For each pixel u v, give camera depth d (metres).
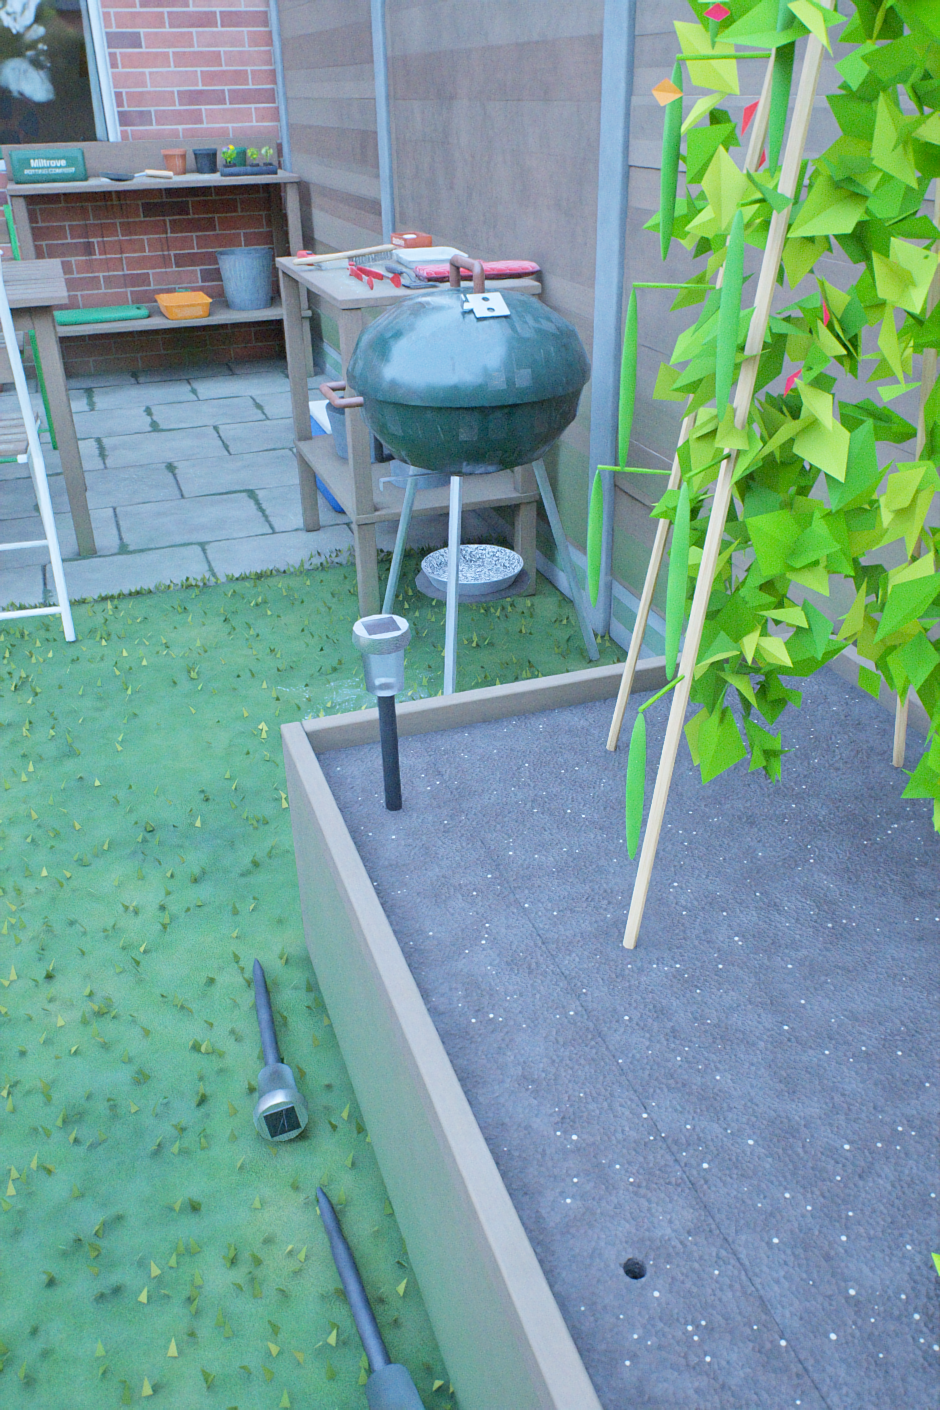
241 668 2.645
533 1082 1.062
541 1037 1.112
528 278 2.820
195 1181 1.403
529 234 2.765
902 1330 0.845
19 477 3.995
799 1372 0.819
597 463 2.581
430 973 1.196
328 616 2.895
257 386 5.145
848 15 1.582
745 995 1.157
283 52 4.959
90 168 5.006
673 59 2.024
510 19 2.646
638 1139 1.002
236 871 1.958
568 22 2.374
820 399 0.955
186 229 5.280
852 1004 1.143
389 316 2.123
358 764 1.568
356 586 3.025
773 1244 0.909
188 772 2.246
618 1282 0.883
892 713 1.666
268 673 2.620
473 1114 1.031
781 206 0.901
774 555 1.028
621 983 1.176
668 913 1.273
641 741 1.064
